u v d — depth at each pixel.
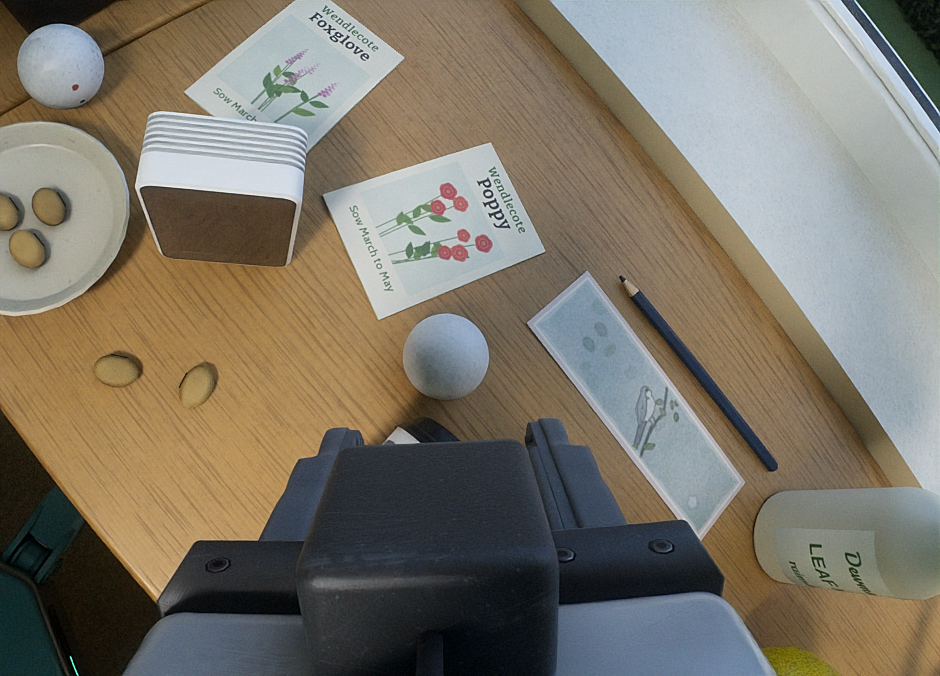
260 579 0.099
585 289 0.368
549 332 0.353
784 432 0.398
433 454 0.096
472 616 0.070
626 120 0.413
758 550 0.362
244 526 0.278
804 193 0.431
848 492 0.325
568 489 0.145
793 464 0.394
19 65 0.257
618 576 0.097
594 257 0.377
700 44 0.431
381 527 0.076
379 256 0.328
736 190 0.406
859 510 0.303
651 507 0.351
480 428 0.328
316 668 0.072
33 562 0.661
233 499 0.279
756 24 0.455
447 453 0.096
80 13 0.295
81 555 0.879
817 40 0.427
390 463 0.093
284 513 0.138
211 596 0.094
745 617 0.355
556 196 0.378
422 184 0.347
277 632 0.085
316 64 0.342
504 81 0.386
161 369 0.281
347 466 0.093
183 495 0.272
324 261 0.320
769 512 0.363
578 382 0.352
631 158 0.406
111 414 0.269
